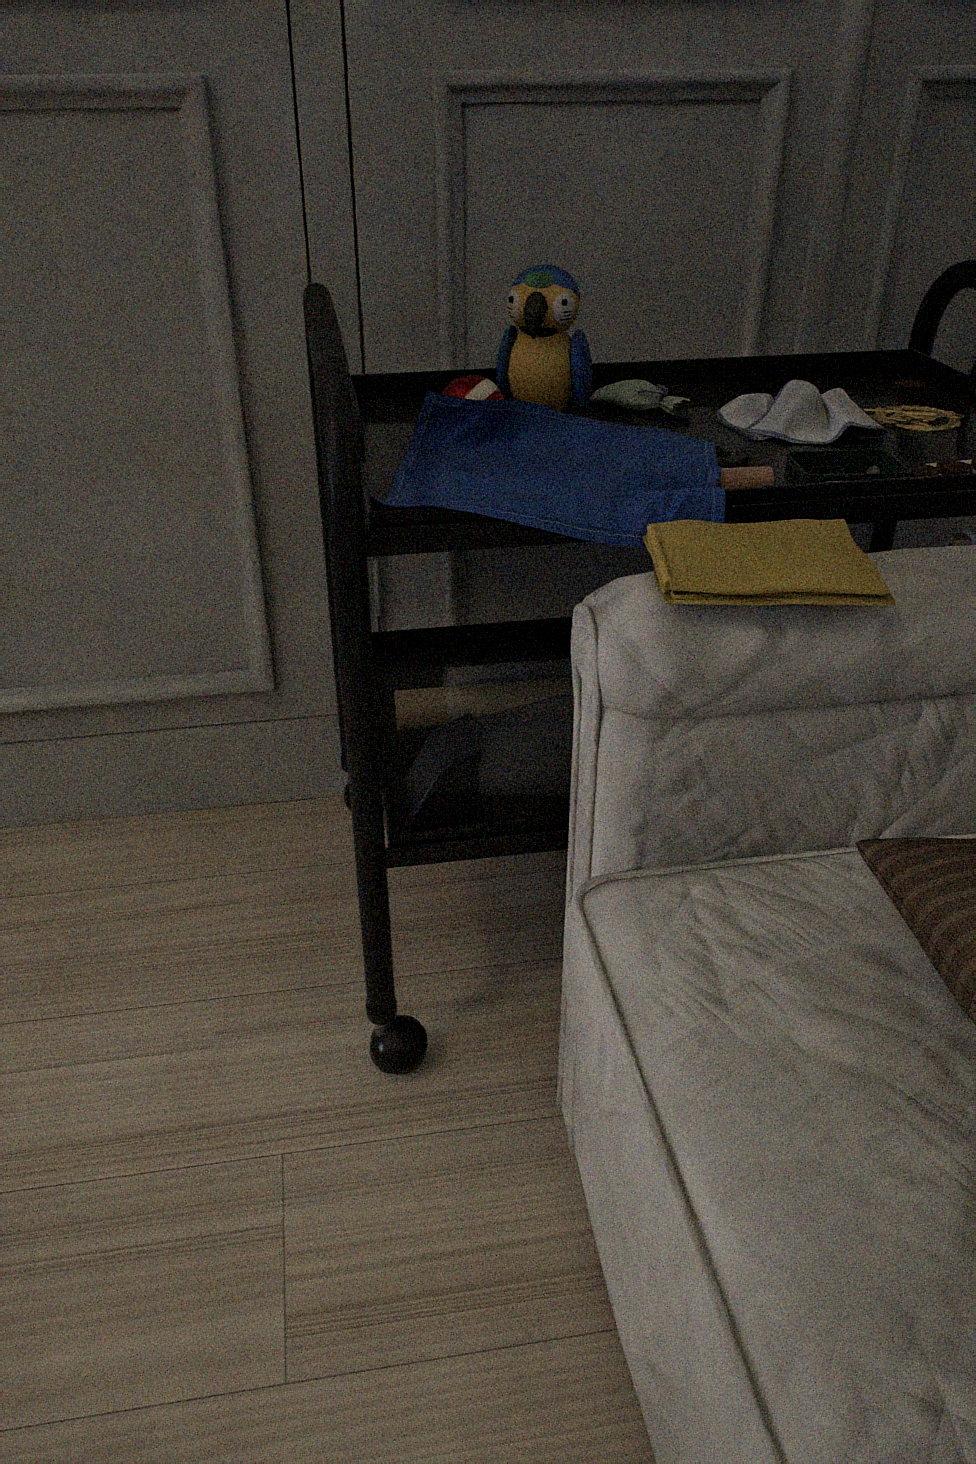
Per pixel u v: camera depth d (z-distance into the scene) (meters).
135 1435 0.757
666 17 1.000
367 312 1.092
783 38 1.024
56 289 1.037
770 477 0.838
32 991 1.108
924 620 0.661
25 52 0.938
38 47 0.938
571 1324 0.820
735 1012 0.585
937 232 1.140
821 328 1.166
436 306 1.099
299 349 1.100
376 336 1.105
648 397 1.027
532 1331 0.816
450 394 0.924
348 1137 0.960
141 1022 1.073
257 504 1.176
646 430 0.950
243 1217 0.896
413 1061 0.992
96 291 1.043
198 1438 0.755
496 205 1.060
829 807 0.716
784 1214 0.485
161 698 1.262
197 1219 0.894
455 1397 0.777
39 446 1.109
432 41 0.981
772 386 1.113
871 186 1.106
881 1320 0.444
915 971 0.610
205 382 1.102
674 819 0.702
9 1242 0.878
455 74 0.986
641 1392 0.652
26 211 1.000
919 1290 0.454
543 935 1.174
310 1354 0.802
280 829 1.332
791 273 1.138
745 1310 0.459
